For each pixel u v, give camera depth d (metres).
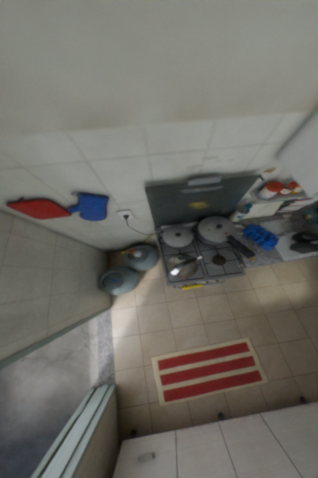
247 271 1.780
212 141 0.479
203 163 0.570
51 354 1.443
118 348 1.461
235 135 0.469
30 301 0.722
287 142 0.526
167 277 0.959
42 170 0.498
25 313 0.685
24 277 0.719
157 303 1.633
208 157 0.544
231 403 1.291
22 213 0.738
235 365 1.398
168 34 0.255
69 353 1.446
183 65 0.295
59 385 1.345
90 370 1.390
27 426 1.236
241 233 1.040
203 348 1.455
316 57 0.311
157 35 0.254
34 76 0.282
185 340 1.487
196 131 0.437
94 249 1.537
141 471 0.923
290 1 0.239
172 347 1.463
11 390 1.332
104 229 1.100
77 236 1.167
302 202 0.961
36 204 0.651
